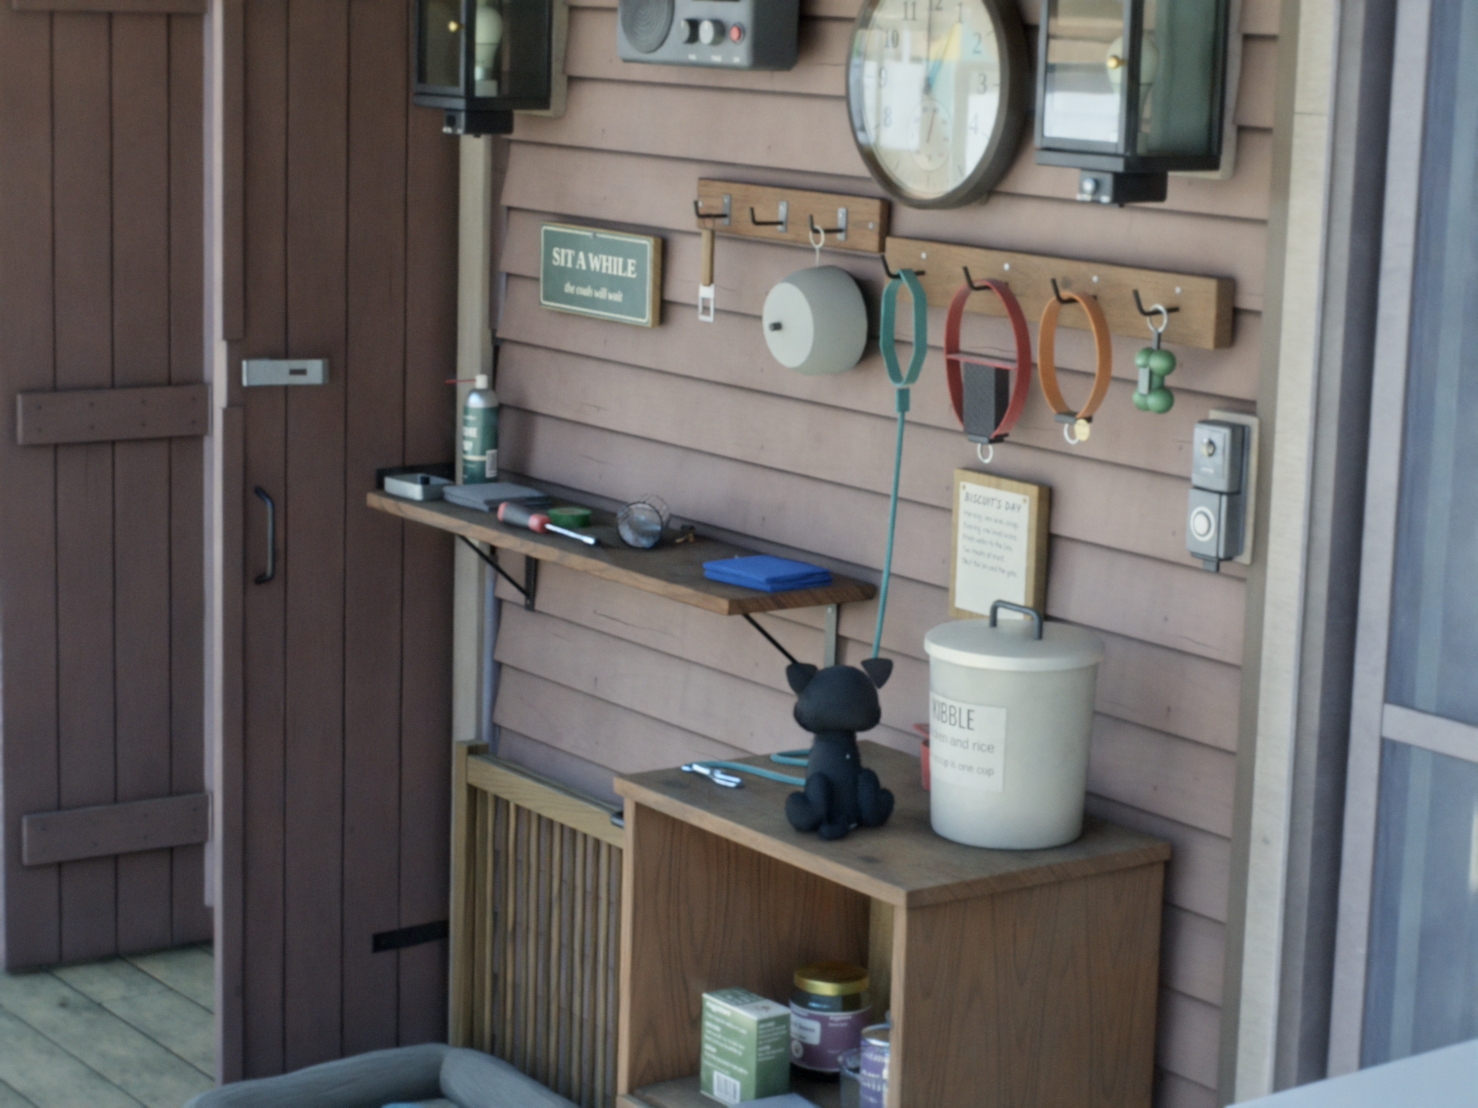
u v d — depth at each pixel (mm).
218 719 4747
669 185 4459
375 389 4839
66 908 5604
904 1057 3487
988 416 3818
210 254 5550
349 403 4812
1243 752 3589
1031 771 3586
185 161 5495
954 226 3954
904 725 4109
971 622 3712
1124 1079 3698
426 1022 5094
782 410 4288
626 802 3894
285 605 4800
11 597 5449
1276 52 3485
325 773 4891
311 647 4838
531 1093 4639
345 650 4882
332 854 4923
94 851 5596
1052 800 3604
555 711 4821
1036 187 3813
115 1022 5348
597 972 4791
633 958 3921
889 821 3719
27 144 5330
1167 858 3665
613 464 4633
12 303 5362
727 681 4449
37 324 5393
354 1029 5004
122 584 5561
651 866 3914
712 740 4493
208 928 5769
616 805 4587
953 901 3492
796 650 4302
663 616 4558
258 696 4790
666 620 4551
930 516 4048
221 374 4674
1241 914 3613
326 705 4872
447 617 4994
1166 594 3696
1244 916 3610
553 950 4703
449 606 4994
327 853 4917
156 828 5657
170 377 5549
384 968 5023
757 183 4292
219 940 4808
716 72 4334
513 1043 4838
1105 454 3751
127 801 5636
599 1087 4630
